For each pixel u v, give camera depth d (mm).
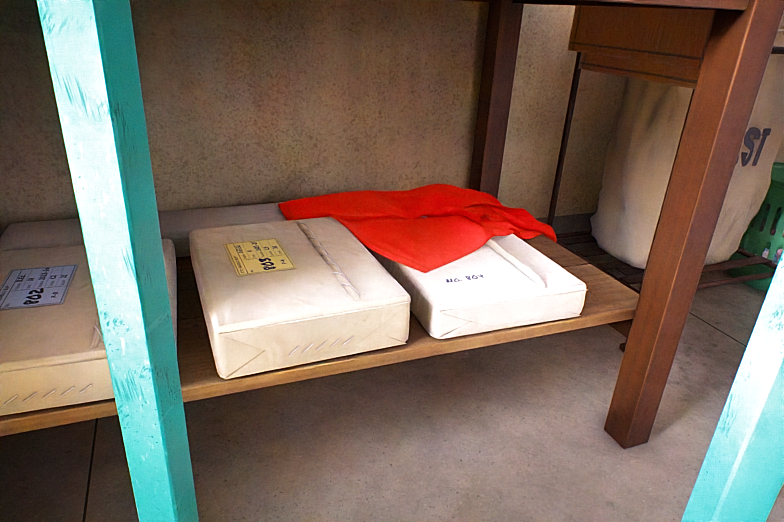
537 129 1230
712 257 1160
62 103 256
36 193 925
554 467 806
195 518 395
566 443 852
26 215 933
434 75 1092
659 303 750
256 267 702
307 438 834
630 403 821
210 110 969
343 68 1022
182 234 852
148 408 327
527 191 1289
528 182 1280
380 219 954
